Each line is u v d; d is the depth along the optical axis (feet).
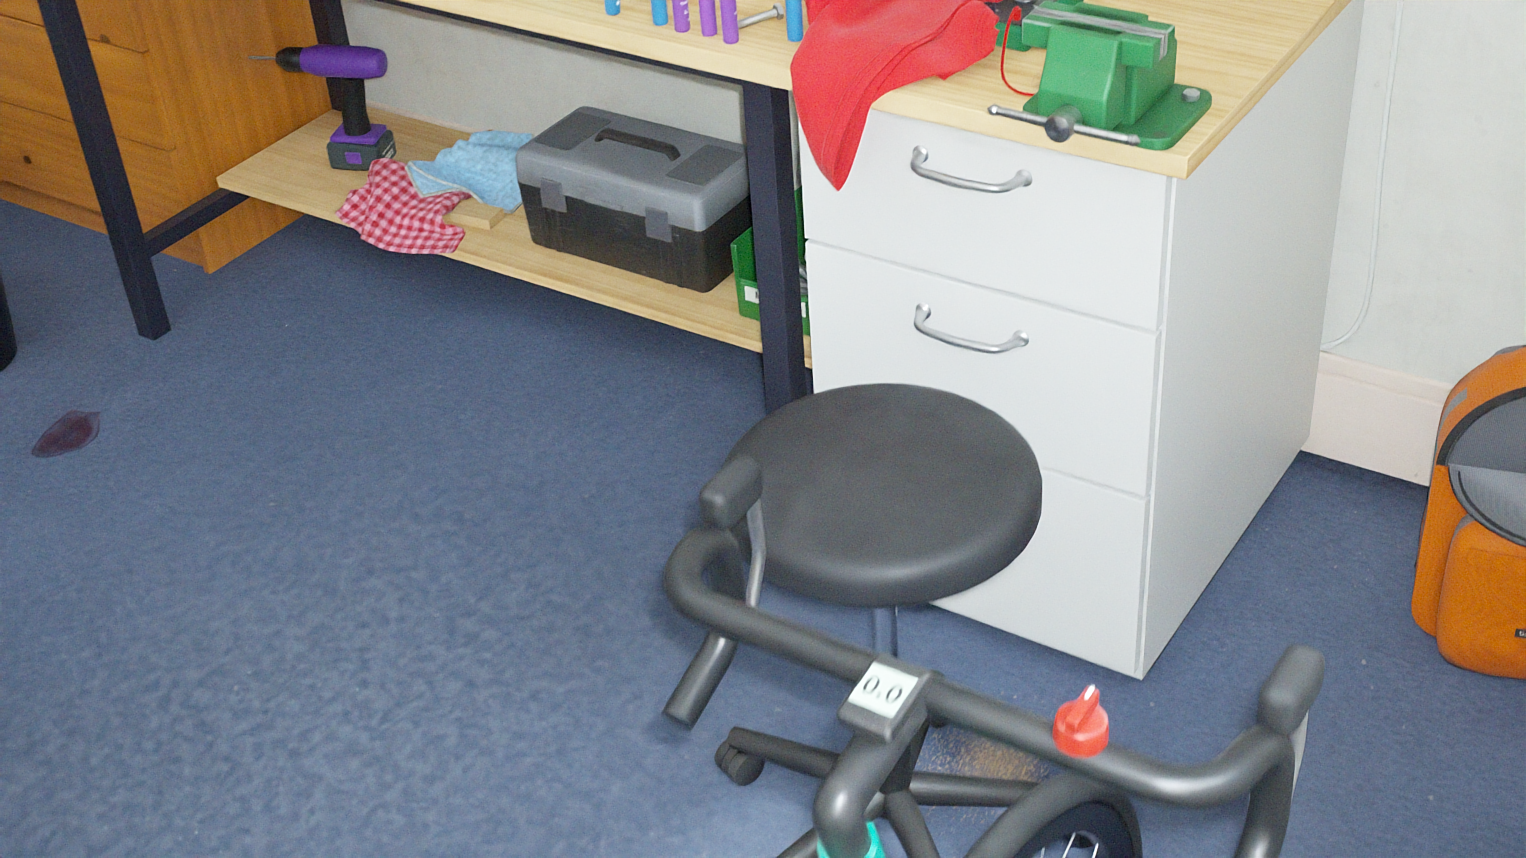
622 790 7.850
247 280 11.338
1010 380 7.481
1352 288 8.842
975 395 7.622
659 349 10.472
